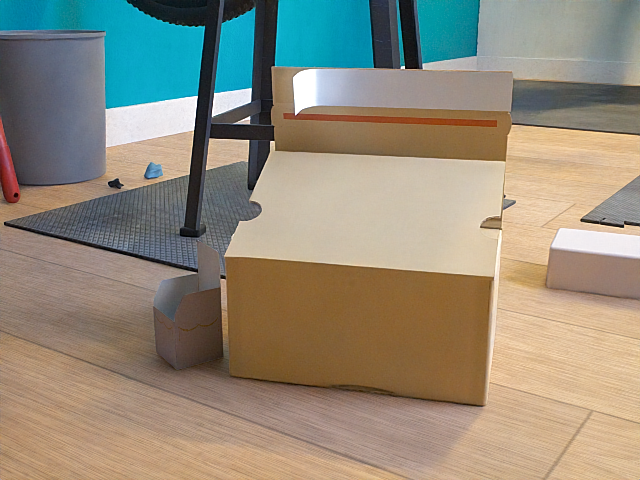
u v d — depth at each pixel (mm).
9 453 626
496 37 3576
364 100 795
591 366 773
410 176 769
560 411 689
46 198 1425
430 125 788
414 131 795
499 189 740
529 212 1328
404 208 735
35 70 1445
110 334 848
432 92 776
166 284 793
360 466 608
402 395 712
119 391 725
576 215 1309
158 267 1059
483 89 762
